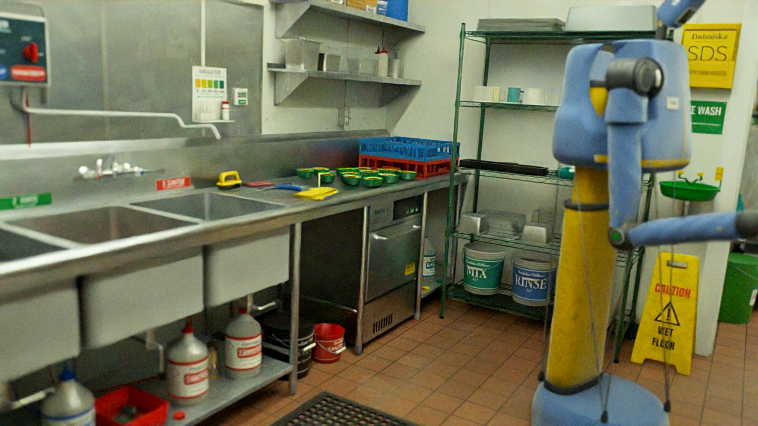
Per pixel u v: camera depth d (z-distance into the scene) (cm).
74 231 236.4
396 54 414.4
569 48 374.2
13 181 221.8
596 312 262.4
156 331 294.4
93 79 248.0
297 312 278.9
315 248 345.6
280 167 346.9
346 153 401.3
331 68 346.5
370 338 343.5
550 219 395.0
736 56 326.2
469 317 400.1
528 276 369.6
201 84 295.5
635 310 375.5
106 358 272.5
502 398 294.2
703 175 346.1
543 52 382.7
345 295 339.2
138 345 286.5
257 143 328.0
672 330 335.8
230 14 305.4
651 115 223.7
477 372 320.7
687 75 239.9
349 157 405.0
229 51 308.4
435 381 308.1
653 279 343.6
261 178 334.7
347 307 334.0
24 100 220.7
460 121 417.9
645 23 314.2
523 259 392.1
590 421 243.0
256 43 323.7
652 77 216.3
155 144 274.5
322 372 311.5
